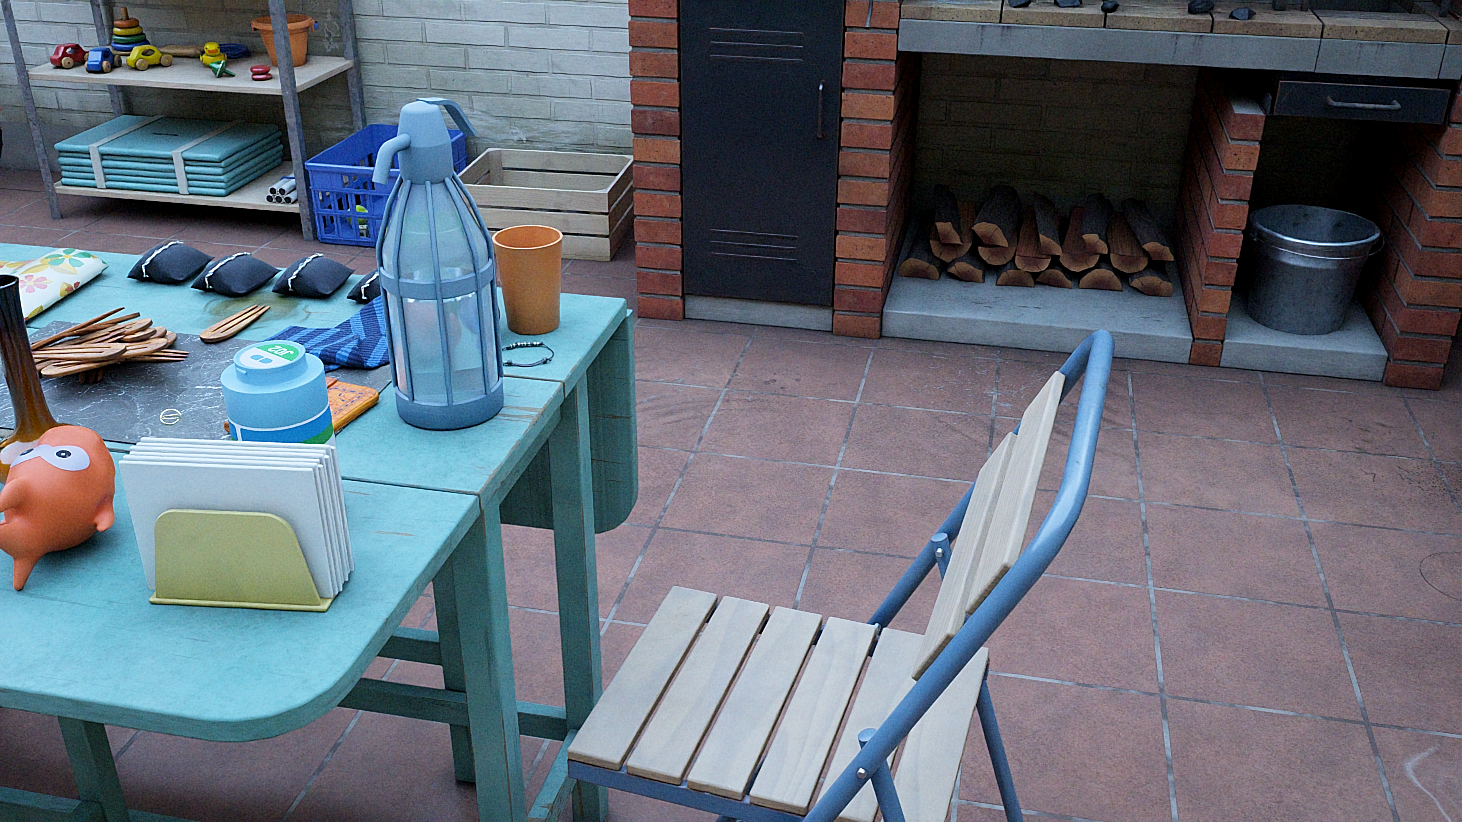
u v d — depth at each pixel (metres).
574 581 1.642
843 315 3.271
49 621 1.007
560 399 1.370
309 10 4.011
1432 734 2.004
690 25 3.035
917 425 2.879
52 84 4.313
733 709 1.356
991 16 2.885
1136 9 2.886
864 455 2.759
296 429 1.071
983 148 3.768
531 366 1.407
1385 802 1.877
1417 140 3.011
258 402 1.051
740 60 3.046
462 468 1.214
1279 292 3.120
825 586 2.340
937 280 3.440
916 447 2.791
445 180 1.202
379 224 3.984
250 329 1.489
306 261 1.576
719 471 2.697
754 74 3.054
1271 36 2.785
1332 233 3.233
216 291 1.587
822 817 1.163
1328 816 1.852
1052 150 3.729
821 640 1.459
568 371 1.397
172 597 1.024
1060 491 1.005
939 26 2.916
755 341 3.265
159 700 0.927
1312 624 2.248
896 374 3.104
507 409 1.319
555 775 1.673
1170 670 2.137
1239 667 2.145
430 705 1.809
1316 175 3.609
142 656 0.970
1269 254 3.104
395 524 1.129
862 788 1.257
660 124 3.151
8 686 0.941
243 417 1.060
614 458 1.684
